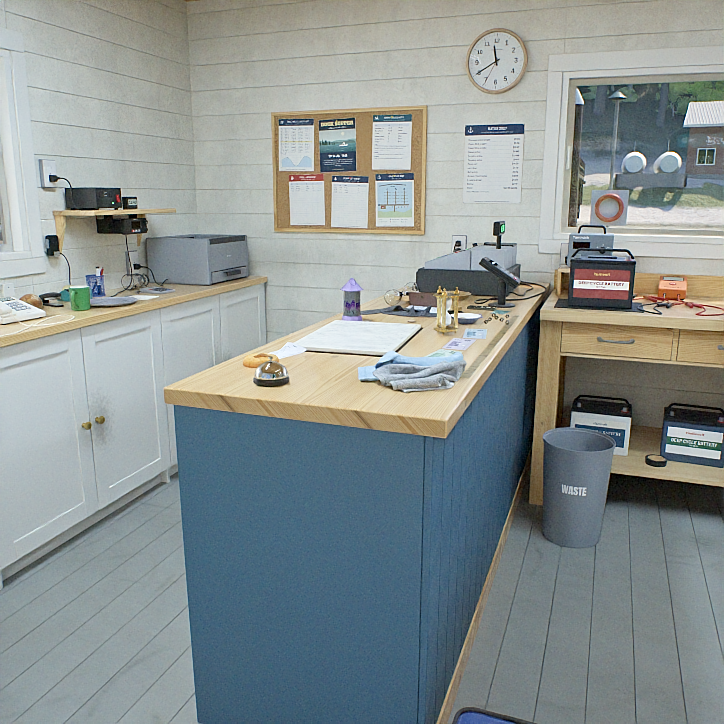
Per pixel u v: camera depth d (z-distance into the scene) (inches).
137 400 116.39
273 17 142.19
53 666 77.06
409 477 54.23
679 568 98.03
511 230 135.16
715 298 122.49
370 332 81.79
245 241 150.02
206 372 65.16
